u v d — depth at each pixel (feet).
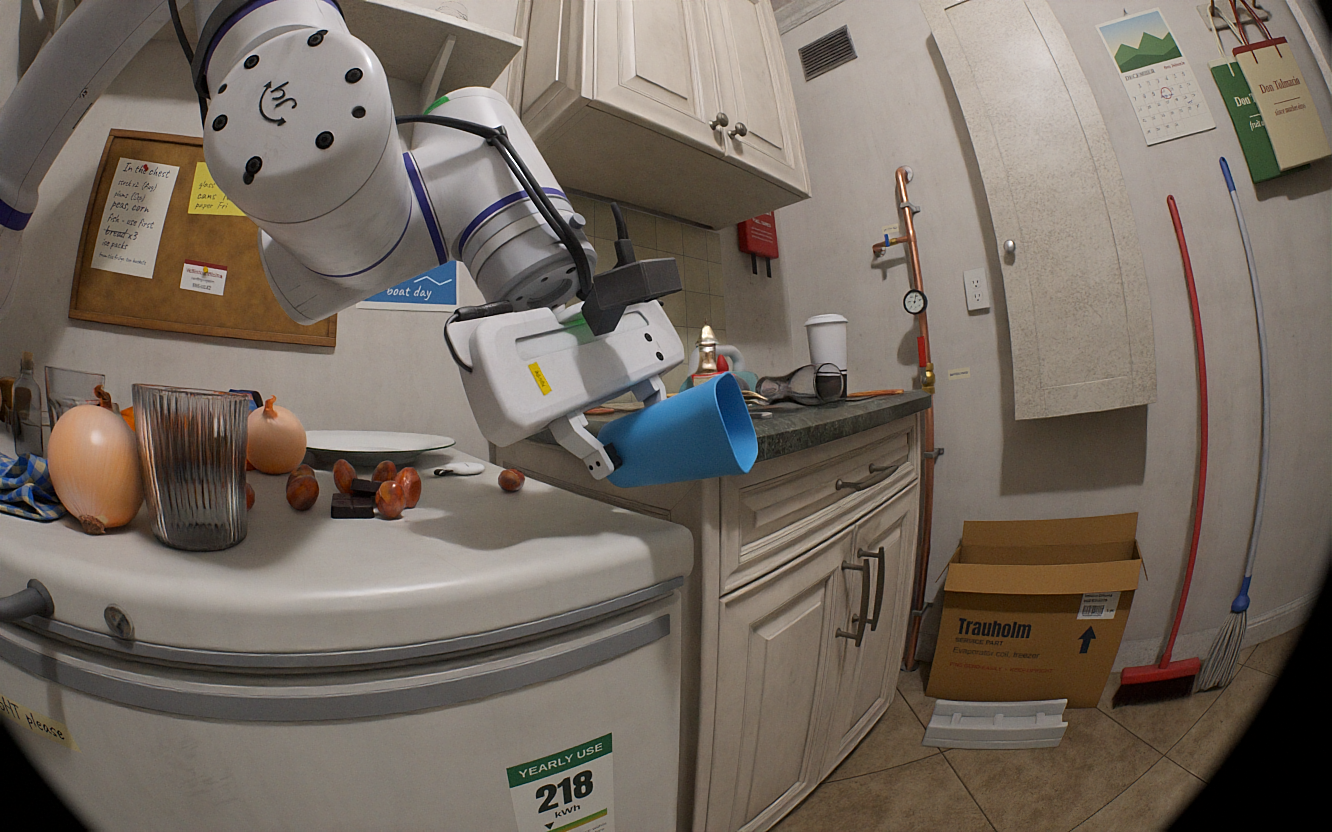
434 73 2.625
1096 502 2.327
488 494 1.382
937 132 3.942
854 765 2.050
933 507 3.649
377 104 0.586
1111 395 2.122
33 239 1.093
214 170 0.482
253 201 0.511
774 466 1.744
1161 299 2.058
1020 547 2.721
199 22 0.556
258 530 0.732
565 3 2.841
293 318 0.994
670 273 1.003
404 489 1.118
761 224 5.021
